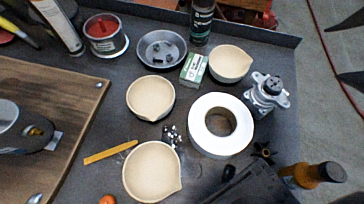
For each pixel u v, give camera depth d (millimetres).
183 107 517
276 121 514
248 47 636
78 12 571
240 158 463
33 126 367
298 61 1744
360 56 1817
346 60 1787
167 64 569
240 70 560
